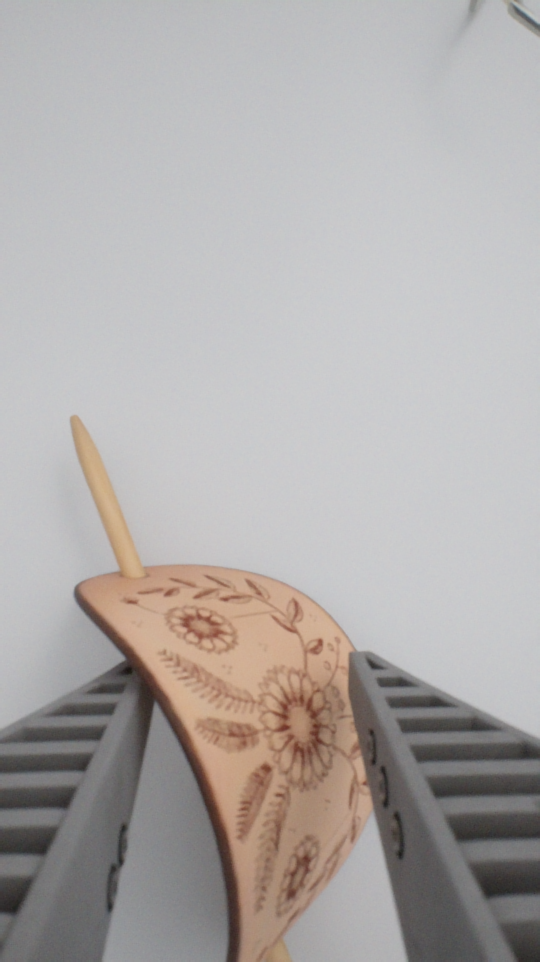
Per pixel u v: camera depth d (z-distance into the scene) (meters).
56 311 0.160
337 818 0.125
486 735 0.093
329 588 0.155
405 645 0.154
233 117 0.176
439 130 0.183
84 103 0.172
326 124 0.179
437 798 0.083
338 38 0.185
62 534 0.150
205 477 0.156
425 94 0.185
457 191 0.180
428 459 0.164
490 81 0.189
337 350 0.167
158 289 0.164
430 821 0.073
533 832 0.076
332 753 0.124
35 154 0.167
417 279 0.173
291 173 0.175
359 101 0.182
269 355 0.164
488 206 0.180
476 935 0.057
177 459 0.156
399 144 0.181
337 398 0.164
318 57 0.183
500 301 0.175
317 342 0.166
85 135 0.170
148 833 0.140
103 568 0.149
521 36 0.193
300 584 0.154
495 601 0.159
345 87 0.182
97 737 0.097
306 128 0.178
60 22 0.175
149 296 0.163
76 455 0.154
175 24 0.179
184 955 0.136
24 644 0.144
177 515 0.154
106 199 0.167
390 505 0.160
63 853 0.068
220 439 0.158
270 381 0.163
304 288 0.169
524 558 0.162
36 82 0.171
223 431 0.159
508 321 0.174
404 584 0.157
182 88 0.176
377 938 0.141
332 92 0.181
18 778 0.083
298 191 0.174
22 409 0.154
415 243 0.175
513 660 0.157
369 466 0.162
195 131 0.174
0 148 0.166
